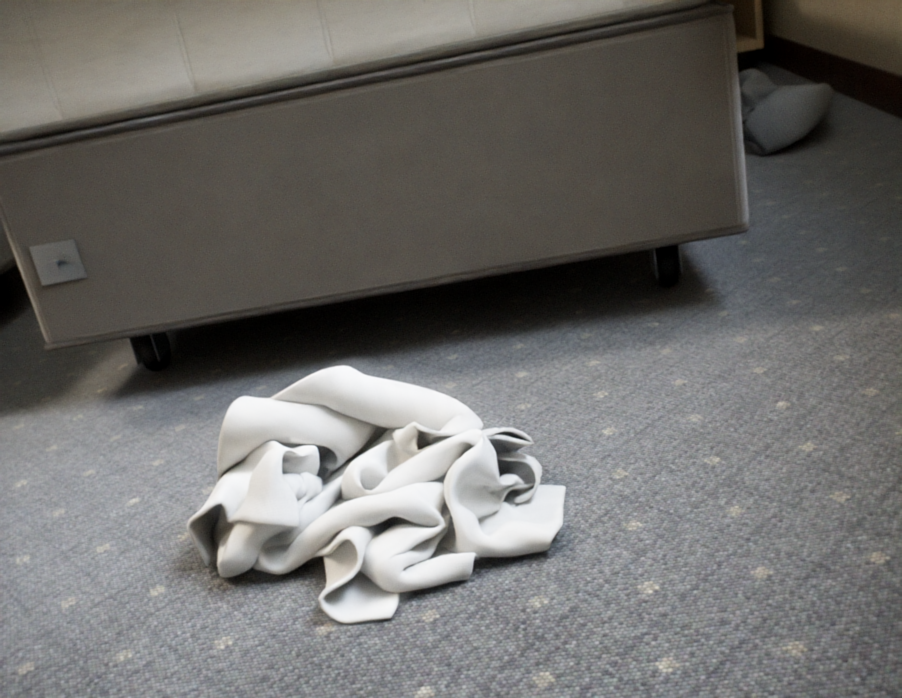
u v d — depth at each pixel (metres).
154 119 1.123
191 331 1.509
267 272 1.184
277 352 1.347
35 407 1.332
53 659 0.785
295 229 1.162
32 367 1.497
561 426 0.985
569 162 1.116
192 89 1.113
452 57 1.101
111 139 1.133
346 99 1.101
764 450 0.869
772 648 0.641
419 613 0.748
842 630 0.644
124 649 0.779
